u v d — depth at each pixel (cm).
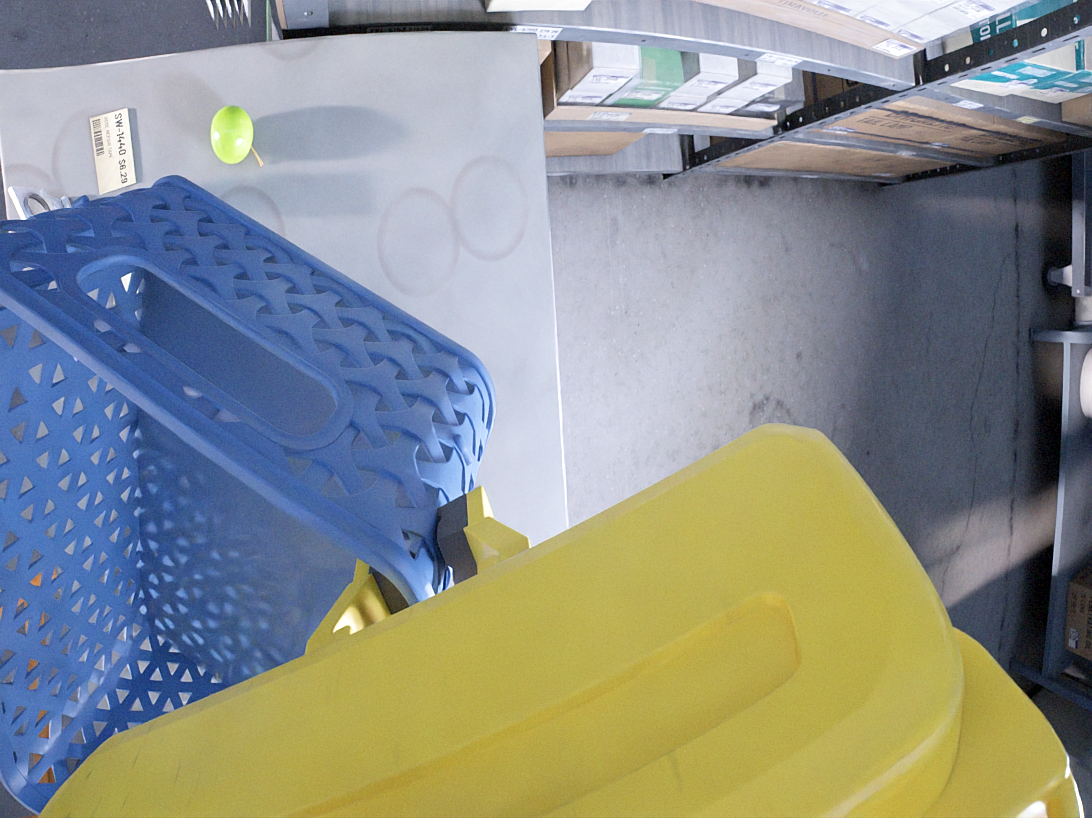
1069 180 238.4
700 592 9.9
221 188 45.2
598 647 9.8
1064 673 261.5
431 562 16.0
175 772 10.5
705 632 9.4
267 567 30.0
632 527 11.8
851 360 181.9
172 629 33.6
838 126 108.0
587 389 148.3
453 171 52.5
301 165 47.6
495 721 9.4
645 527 11.7
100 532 26.9
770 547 10.0
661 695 9.0
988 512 224.0
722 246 160.0
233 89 44.8
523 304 55.8
